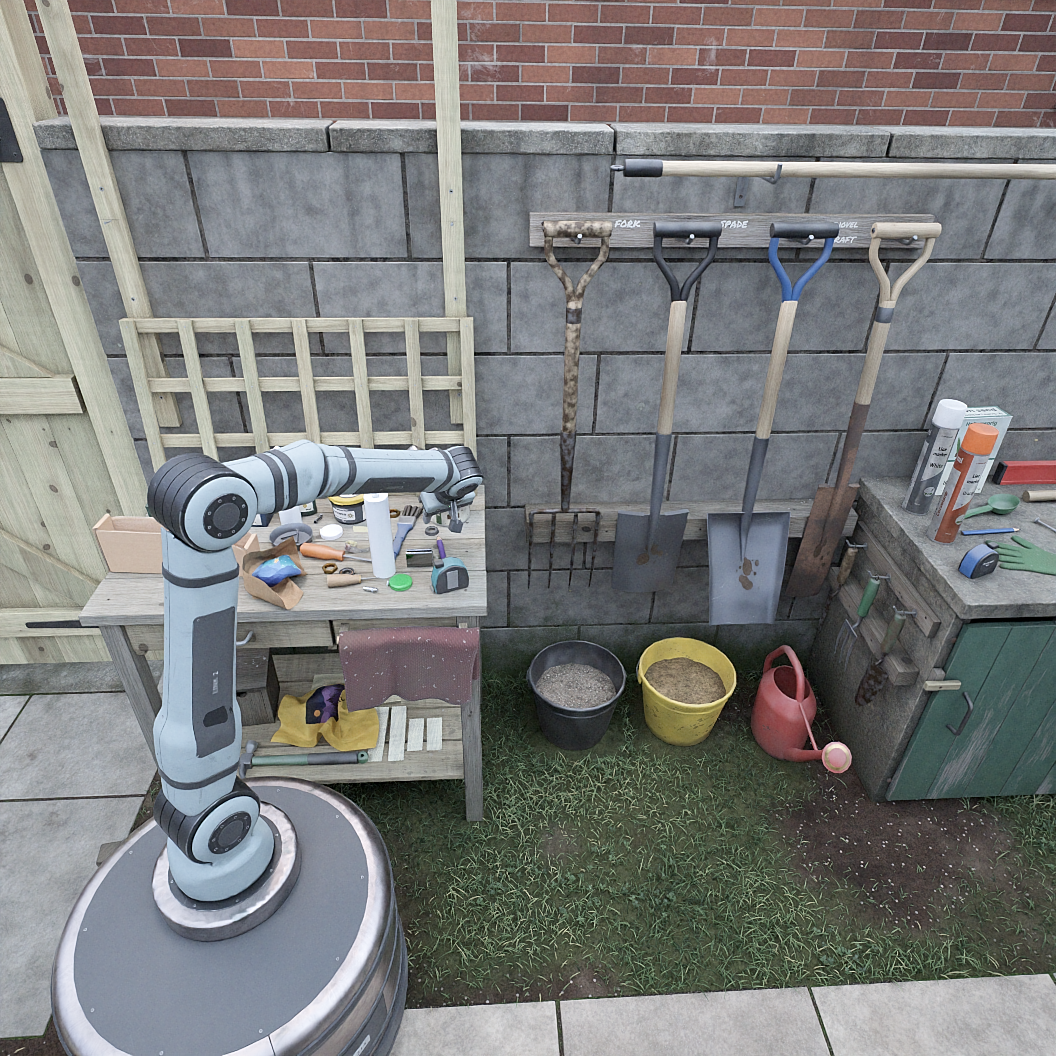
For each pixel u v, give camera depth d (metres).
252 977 1.267
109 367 1.784
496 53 3.239
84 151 1.502
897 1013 1.643
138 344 1.704
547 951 1.741
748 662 2.481
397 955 1.493
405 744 1.980
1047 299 1.827
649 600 2.303
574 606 2.299
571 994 1.665
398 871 1.899
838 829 2.018
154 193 1.576
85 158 1.509
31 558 2.140
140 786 2.092
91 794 2.068
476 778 1.913
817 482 2.091
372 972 1.310
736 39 3.262
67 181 1.554
